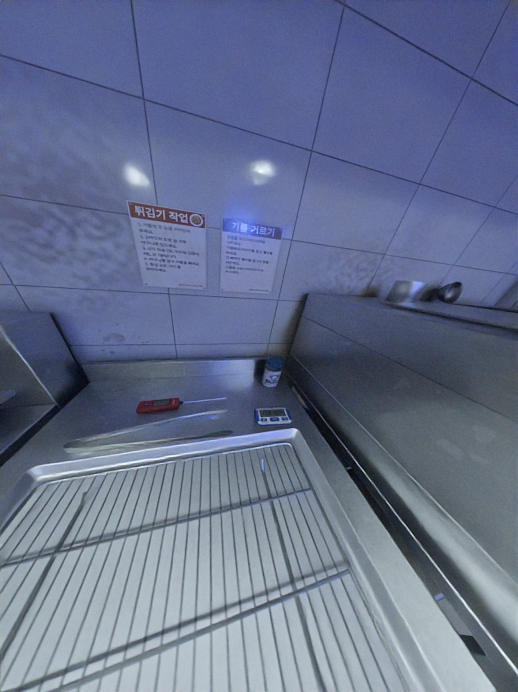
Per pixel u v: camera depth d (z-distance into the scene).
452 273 0.616
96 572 0.195
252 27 0.264
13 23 0.225
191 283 0.446
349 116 0.340
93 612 0.173
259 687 0.148
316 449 0.367
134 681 0.146
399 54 0.310
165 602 0.173
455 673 0.164
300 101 0.315
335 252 0.484
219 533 0.233
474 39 0.319
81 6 0.229
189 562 0.208
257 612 0.173
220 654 0.160
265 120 0.319
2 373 0.352
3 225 0.322
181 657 0.157
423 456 0.239
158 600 0.182
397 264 0.548
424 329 0.238
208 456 0.312
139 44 0.252
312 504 0.272
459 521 0.205
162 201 0.350
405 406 0.261
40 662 0.150
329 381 0.425
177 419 0.394
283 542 0.228
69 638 0.160
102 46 0.247
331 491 0.280
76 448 0.312
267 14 0.260
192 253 0.410
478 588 0.190
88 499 0.254
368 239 0.484
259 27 0.265
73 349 0.478
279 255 0.456
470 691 0.157
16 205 0.312
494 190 0.483
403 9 0.284
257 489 0.270
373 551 0.234
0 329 0.308
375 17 0.283
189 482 0.285
